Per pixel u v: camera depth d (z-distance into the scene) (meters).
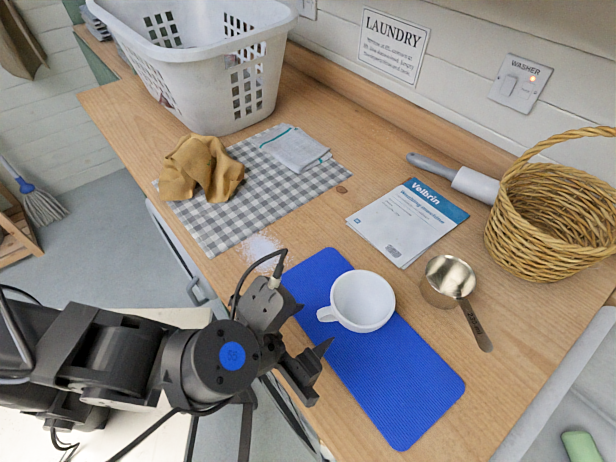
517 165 0.520
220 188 0.705
